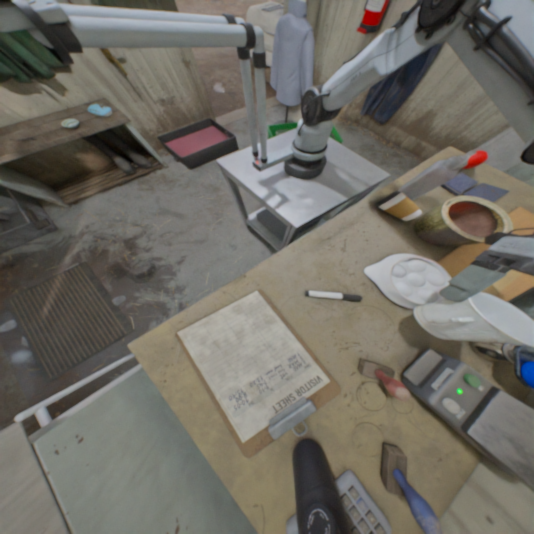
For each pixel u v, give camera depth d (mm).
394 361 312
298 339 318
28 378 867
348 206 800
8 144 879
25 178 1108
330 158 584
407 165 1502
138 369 353
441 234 350
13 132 910
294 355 307
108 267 1093
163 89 1167
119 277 1070
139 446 238
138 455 231
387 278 338
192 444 289
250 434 266
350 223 421
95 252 1129
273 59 1218
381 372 281
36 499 158
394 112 1399
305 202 512
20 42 746
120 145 1205
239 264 1122
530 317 192
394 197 381
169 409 307
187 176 1393
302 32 966
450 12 156
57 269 1080
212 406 281
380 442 269
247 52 238
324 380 294
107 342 930
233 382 290
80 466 190
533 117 159
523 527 205
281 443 266
